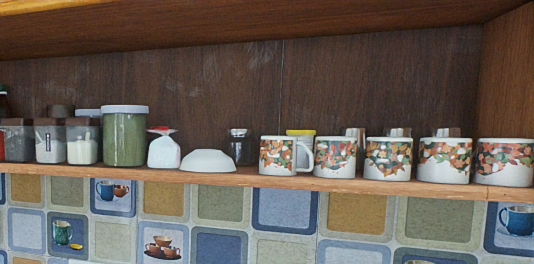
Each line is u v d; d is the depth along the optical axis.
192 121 0.981
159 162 0.801
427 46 0.781
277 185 0.686
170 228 1.032
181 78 0.981
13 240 1.244
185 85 0.978
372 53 0.818
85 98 1.092
